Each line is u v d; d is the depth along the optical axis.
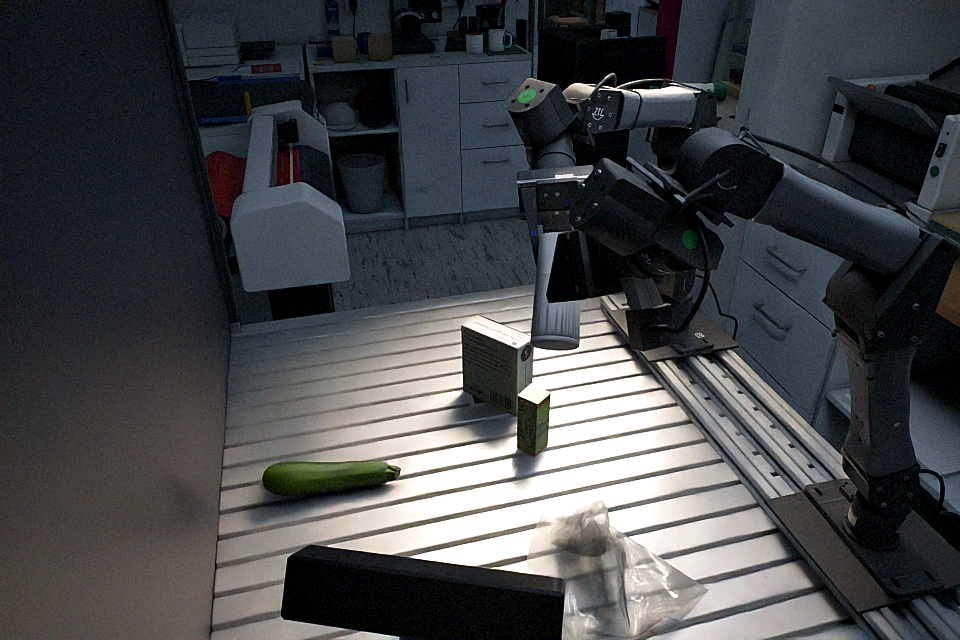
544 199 0.912
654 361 1.285
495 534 0.990
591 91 0.959
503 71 3.538
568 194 0.900
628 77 3.783
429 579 0.302
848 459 0.865
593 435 1.161
